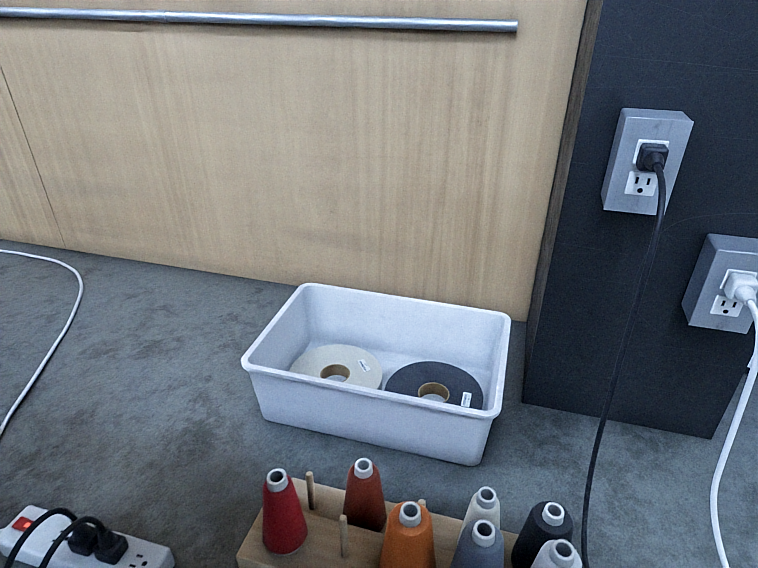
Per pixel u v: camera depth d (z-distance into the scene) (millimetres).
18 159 1262
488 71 869
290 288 1214
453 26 828
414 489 741
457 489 741
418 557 519
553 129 887
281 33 932
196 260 1268
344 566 581
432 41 869
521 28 824
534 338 828
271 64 966
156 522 694
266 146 1056
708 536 681
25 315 1113
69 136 1183
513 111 890
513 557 617
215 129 1069
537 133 898
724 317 661
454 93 902
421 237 1064
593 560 652
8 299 1167
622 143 590
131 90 1077
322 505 698
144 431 832
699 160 625
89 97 1114
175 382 932
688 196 649
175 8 963
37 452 795
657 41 576
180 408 877
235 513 706
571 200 692
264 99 1006
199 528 687
